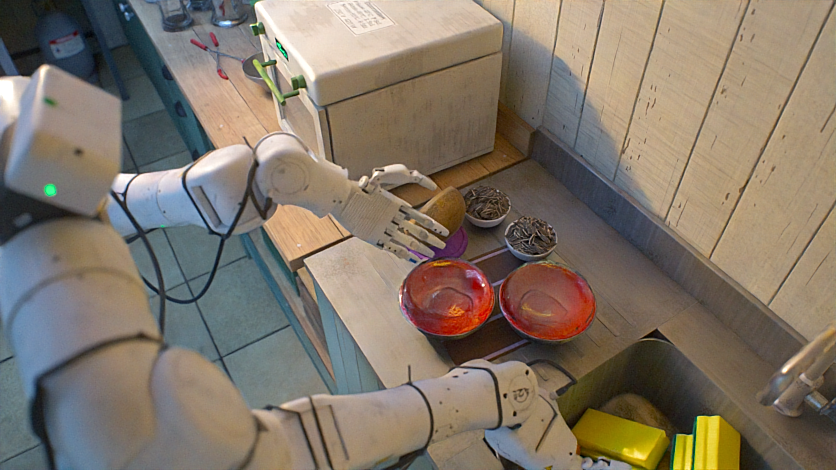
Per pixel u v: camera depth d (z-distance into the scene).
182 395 0.390
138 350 0.405
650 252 1.164
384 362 1.027
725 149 0.941
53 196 0.445
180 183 0.783
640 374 1.117
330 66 1.058
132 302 0.439
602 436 1.036
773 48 0.807
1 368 2.047
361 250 1.202
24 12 3.152
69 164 0.435
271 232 1.240
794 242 0.898
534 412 0.851
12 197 0.440
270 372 2.032
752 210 0.942
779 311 0.971
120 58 3.450
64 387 0.377
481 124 1.312
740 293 1.007
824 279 0.877
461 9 1.199
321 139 1.133
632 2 0.984
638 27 0.994
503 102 1.429
